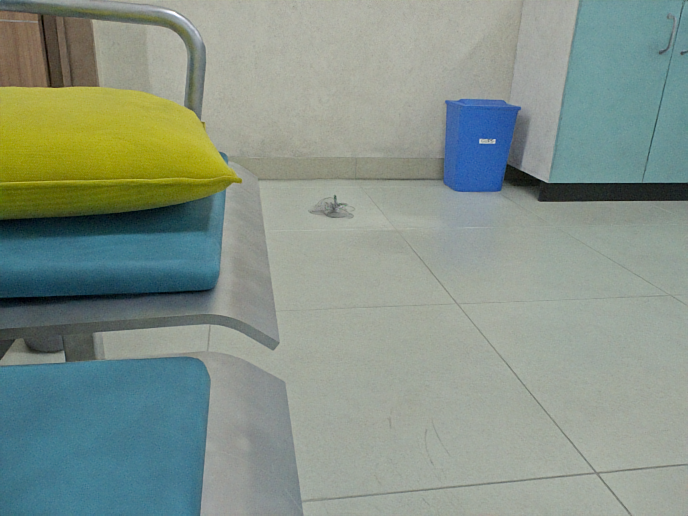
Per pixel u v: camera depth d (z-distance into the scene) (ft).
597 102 7.303
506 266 5.487
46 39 6.965
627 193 8.042
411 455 2.911
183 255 1.390
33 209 1.479
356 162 8.640
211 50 7.772
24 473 0.689
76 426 0.774
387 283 4.988
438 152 8.834
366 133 8.539
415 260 5.546
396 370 3.663
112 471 0.698
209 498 0.767
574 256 5.828
